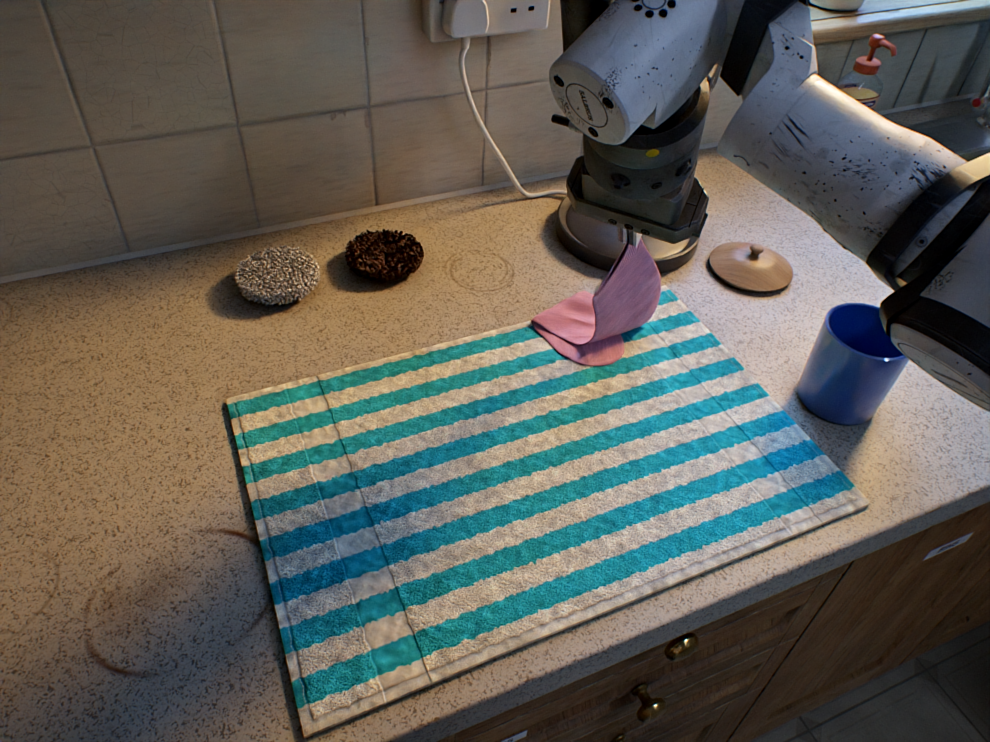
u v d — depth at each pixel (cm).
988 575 114.0
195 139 82.3
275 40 78.9
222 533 61.5
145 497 63.7
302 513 62.7
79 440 67.9
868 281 90.5
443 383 74.4
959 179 38.6
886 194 40.0
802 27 43.0
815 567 63.2
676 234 62.5
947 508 67.6
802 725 140.9
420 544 61.0
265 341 78.4
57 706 51.1
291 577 58.4
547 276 88.6
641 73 43.8
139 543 60.5
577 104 47.0
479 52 89.1
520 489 65.4
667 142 50.8
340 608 56.7
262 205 90.7
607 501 64.9
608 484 66.2
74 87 74.2
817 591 82.5
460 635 55.5
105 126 77.7
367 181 94.3
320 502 63.6
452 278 87.5
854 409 71.1
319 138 88.0
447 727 53.0
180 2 73.1
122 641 54.6
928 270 39.5
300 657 53.8
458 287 86.4
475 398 73.1
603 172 55.7
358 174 93.2
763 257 89.2
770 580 60.7
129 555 59.6
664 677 83.0
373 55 84.2
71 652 53.8
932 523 68.8
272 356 76.8
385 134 91.1
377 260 86.3
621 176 54.8
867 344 74.3
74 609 56.2
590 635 56.4
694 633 67.9
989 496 70.6
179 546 60.4
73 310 80.7
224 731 50.4
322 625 55.6
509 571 59.5
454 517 63.0
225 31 76.4
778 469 68.2
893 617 107.0
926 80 124.3
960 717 143.2
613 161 53.5
